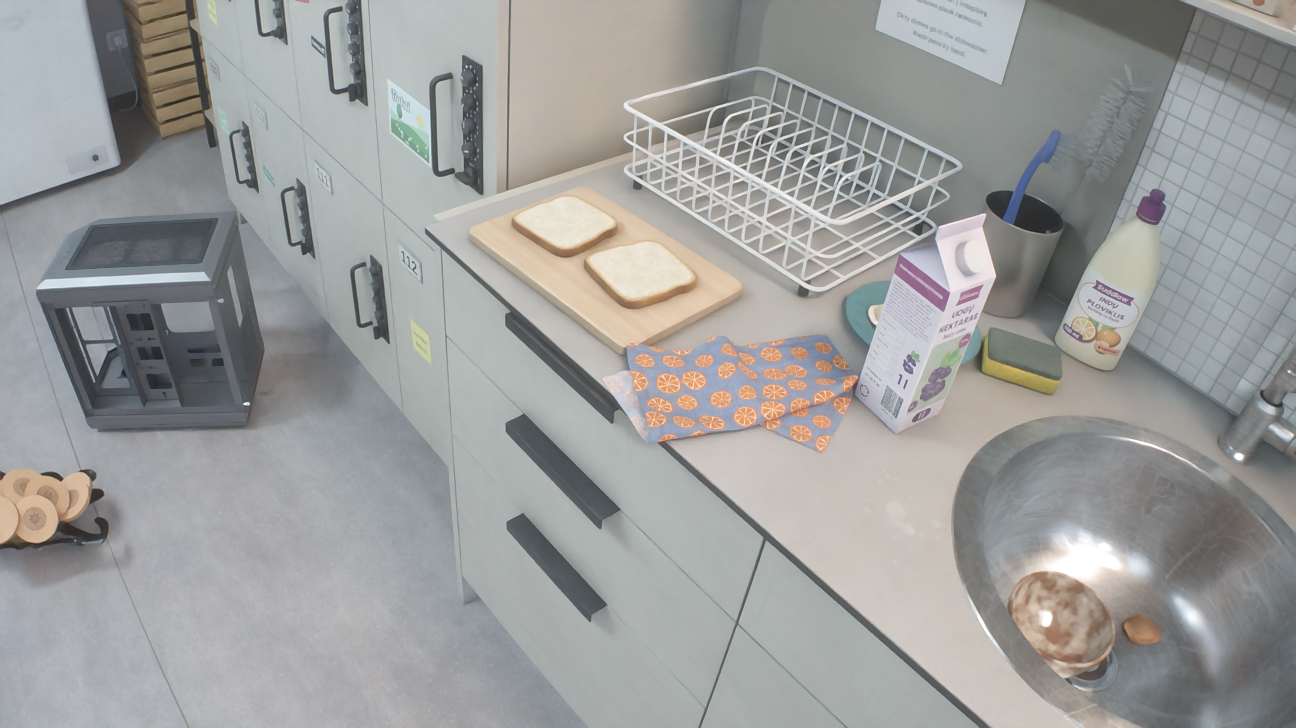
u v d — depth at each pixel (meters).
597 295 1.017
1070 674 0.792
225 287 1.887
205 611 1.654
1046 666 0.666
